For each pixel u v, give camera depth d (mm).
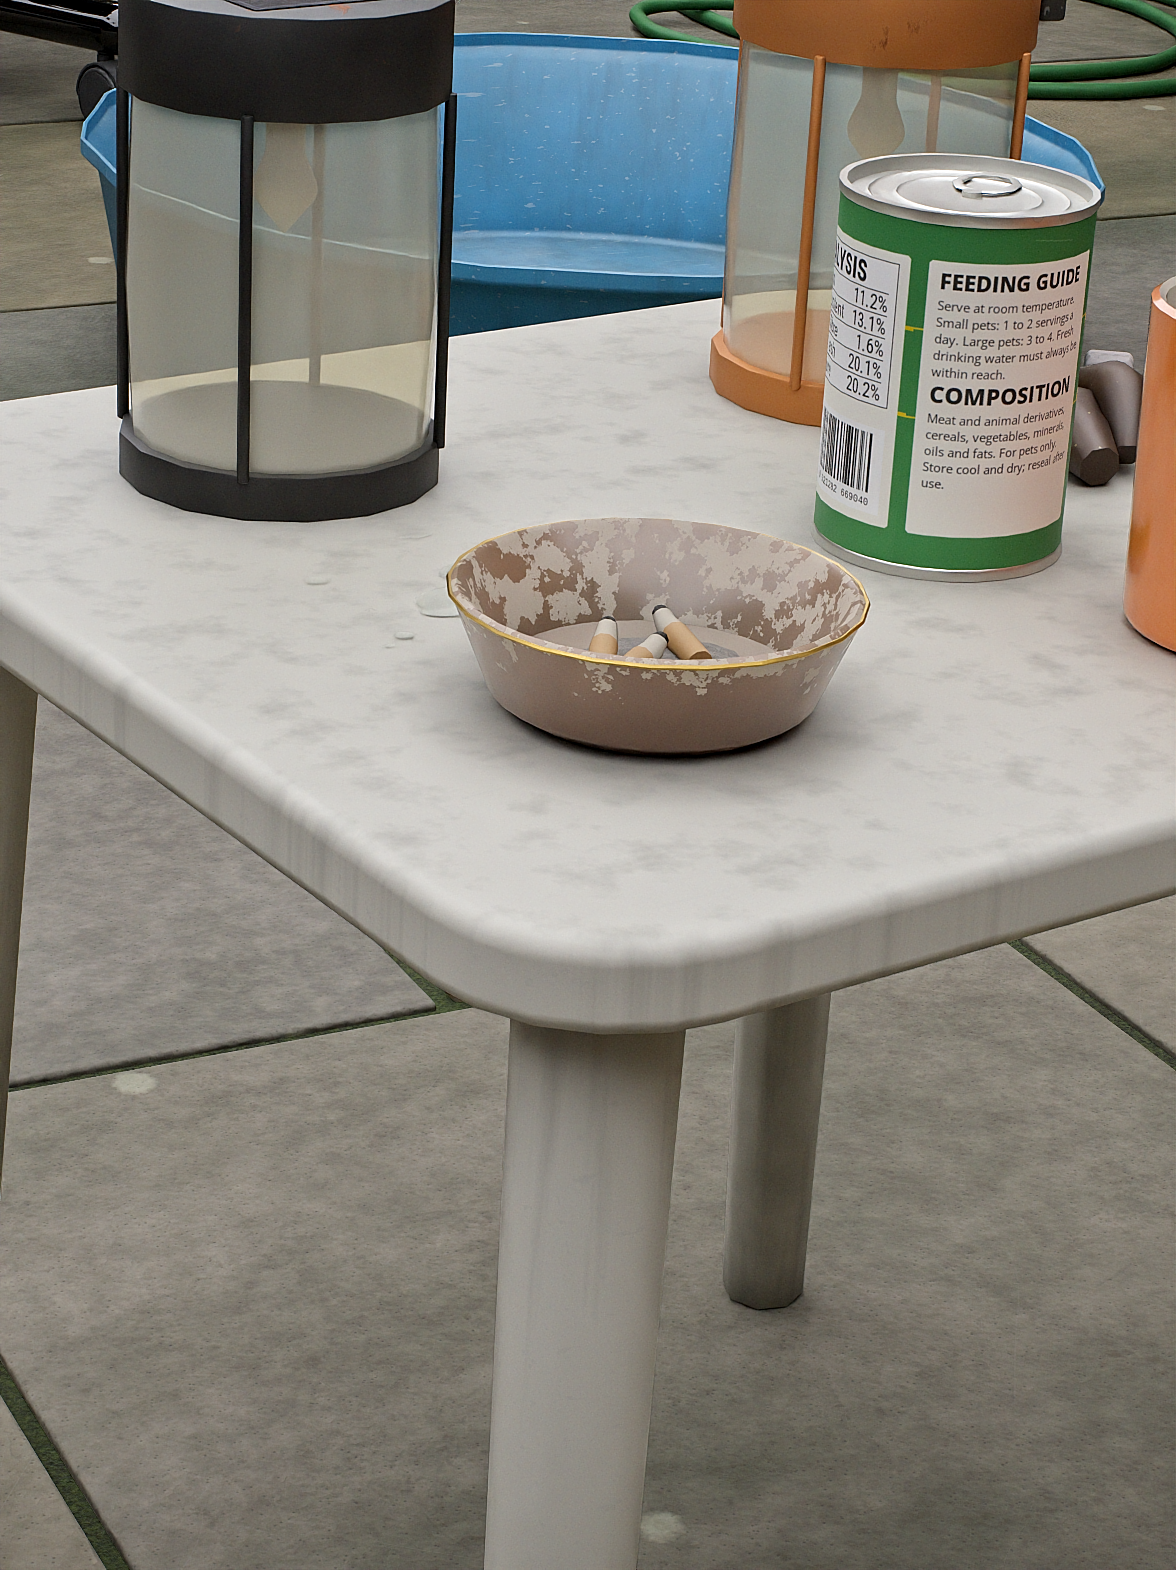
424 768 885
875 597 1015
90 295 2797
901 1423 1386
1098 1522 1332
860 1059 1667
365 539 1039
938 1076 1655
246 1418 1367
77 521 1041
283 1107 1596
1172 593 975
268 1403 1377
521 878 828
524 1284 867
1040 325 1006
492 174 2995
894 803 879
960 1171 1573
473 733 907
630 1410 880
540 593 954
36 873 1811
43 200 3063
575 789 877
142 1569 1275
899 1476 1353
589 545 962
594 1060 839
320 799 864
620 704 880
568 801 870
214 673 936
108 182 2548
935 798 883
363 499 1054
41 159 3197
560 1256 858
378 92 1006
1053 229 995
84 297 2791
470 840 846
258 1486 1326
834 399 1035
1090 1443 1380
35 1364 1394
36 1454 1345
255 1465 1338
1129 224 3176
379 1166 1551
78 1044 1643
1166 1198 1560
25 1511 1305
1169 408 961
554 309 2317
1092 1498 1346
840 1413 1391
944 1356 1433
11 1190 1517
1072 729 930
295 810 865
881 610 1005
